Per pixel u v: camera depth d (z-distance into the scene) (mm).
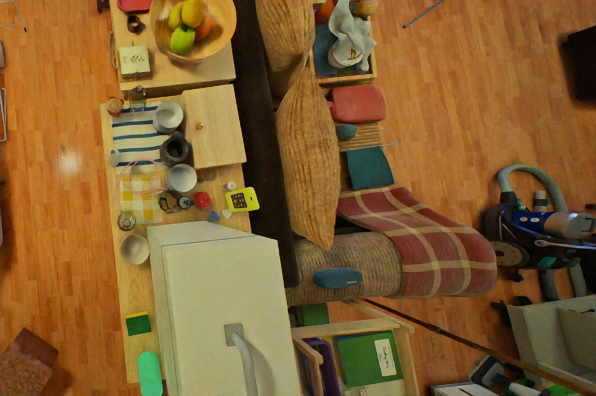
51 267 1428
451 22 1527
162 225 699
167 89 748
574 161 1456
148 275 700
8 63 1525
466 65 1505
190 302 361
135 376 680
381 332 715
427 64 1507
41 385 1151
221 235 452
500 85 1494
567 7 1529
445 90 1494
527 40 1515
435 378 1368
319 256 780
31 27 1542
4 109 1496
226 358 354
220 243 386
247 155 753
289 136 690
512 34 1518
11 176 1471
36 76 1517
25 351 1187
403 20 1530
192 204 453
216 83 743
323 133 641
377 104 997
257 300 360
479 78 1498
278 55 757
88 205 1454
